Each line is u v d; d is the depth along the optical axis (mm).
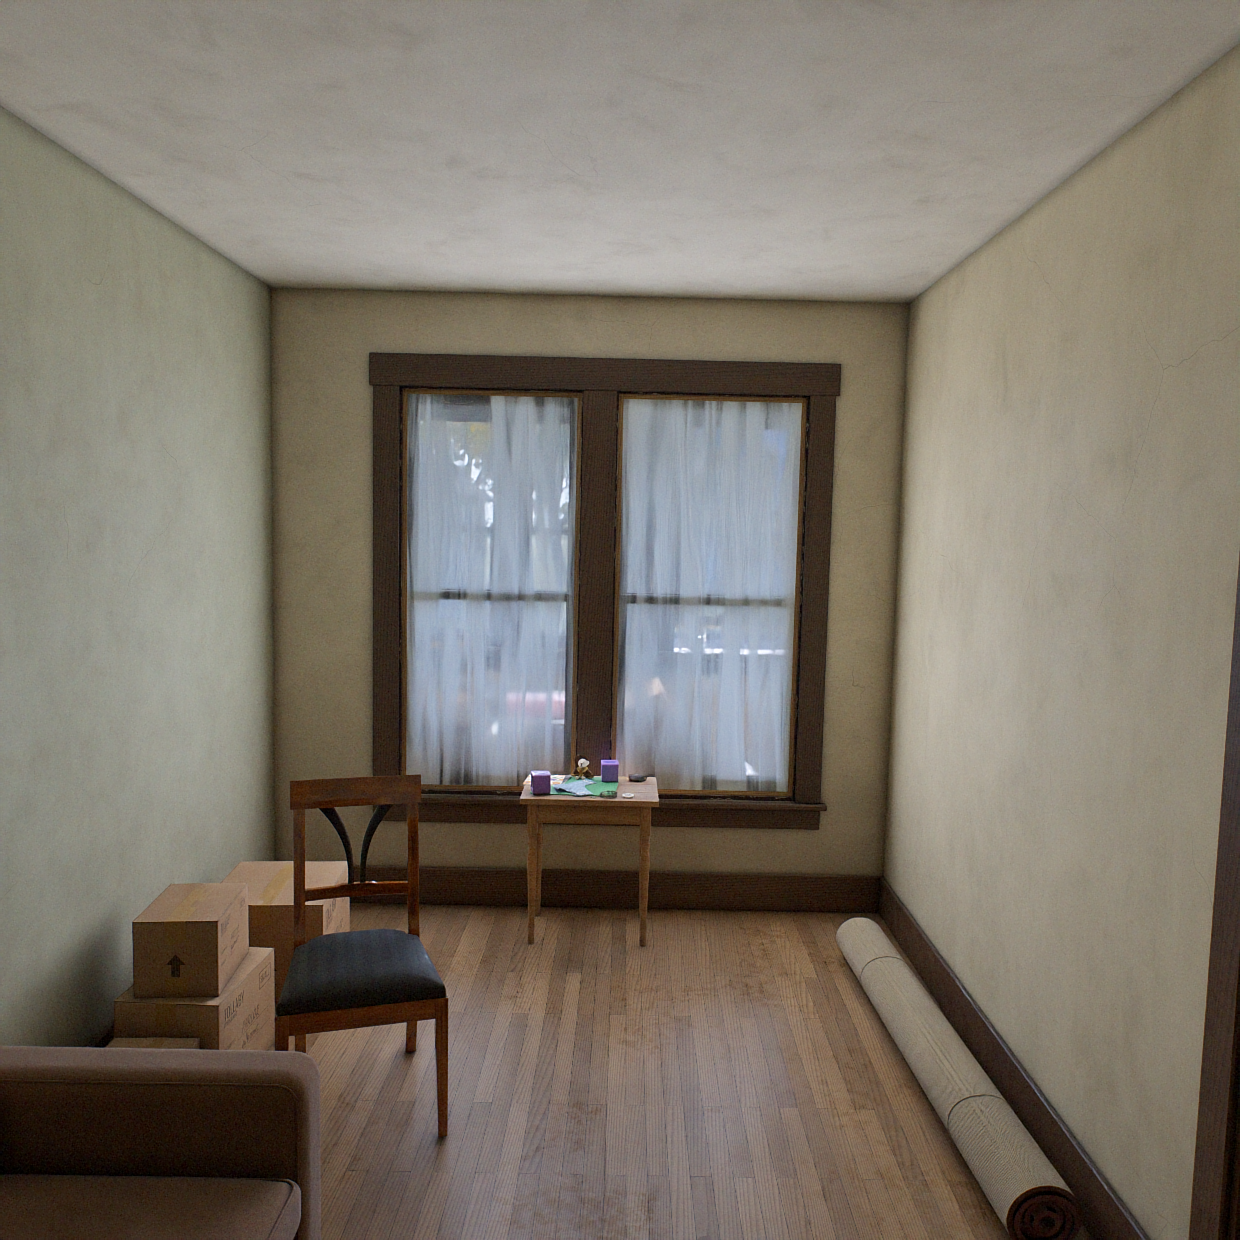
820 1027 3568
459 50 2155
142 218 3237
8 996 2613
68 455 2838
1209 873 2086
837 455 4485
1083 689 2673
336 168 2895
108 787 3101
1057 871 2807
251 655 4272
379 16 2017
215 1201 1934
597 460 4461
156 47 2173
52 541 2769
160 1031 2967
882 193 3002
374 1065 3253
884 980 3610
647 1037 3471
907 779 4291
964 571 3629
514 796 4608
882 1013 3499
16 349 2587
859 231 3387
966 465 3633
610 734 4596
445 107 2452
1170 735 2245
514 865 4636
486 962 4035
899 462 4490
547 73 2255
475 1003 3688
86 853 2981
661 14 1984
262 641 4399
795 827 4613
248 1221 1890
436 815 4597
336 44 2140
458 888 4625
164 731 3473
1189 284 2209
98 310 2982
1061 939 2772
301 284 4334
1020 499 3129
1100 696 2578
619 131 2577
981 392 3495
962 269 3724
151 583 3354
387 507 4473
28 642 2667
